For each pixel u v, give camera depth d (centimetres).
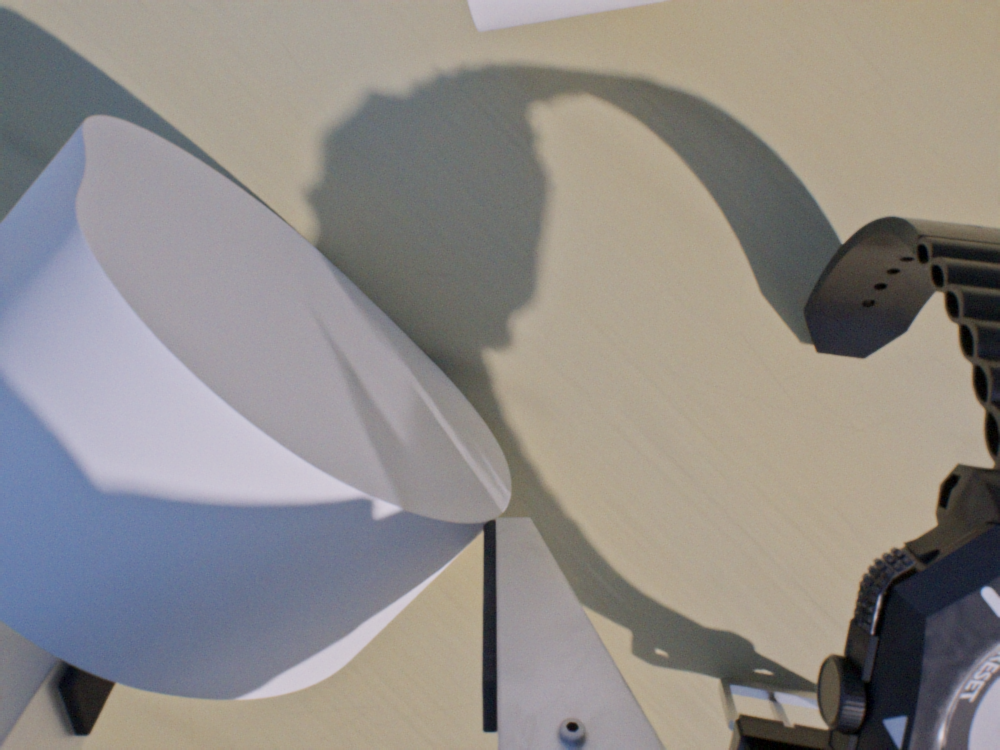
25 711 9.7
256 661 11.3
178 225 12.6
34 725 9.9
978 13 16.7
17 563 9.6
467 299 18.5
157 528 9.5
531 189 18.0
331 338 14.1
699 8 17.2
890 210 17.3
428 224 18.3
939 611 8.1
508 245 18.2
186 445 9.3
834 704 8.7
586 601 19.2
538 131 17.8
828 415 18.0
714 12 17.1
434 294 18.5
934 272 11.1
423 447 13.3
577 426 18.6
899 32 16.8
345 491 10.0
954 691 8.2
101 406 9.3
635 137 17.6
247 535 9.8
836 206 17.4
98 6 18.4
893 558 8.5
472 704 19.8
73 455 9.4
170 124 18.6
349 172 18.4
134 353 9.2
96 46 18.5
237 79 18.3
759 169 17.5
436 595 19.5
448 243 18.3
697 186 17.6
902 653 8.3
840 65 17.0
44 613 9.8
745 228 17.7
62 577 9.6
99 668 10.1
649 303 18.1
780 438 18.2
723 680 18.8
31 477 9.5
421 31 17.8
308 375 11.8
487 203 18.1
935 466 18.0
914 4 16.7
